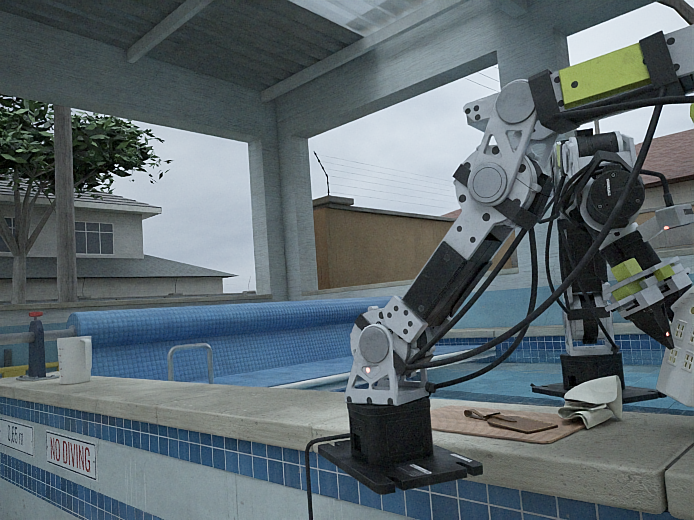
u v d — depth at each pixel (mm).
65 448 1795
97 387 1833
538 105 548
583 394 820
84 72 4230
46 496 1910
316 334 3402
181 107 4796
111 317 2534
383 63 4595
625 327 3018
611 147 767
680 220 680
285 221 5432
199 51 4646
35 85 3968
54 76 4069
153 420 1351
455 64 4113
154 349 2660
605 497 626
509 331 517
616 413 825
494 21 3897
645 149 473
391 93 4533
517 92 563
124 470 1510
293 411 1104
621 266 704
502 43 3852
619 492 616
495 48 3888
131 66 4509
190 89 4881
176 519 1319
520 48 3759
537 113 550
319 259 5793
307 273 5340
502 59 3850
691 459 615
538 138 617
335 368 2827
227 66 4882
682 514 574
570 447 700
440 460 645
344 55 4661
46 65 4038
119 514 1521
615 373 1015
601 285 1006
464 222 605
